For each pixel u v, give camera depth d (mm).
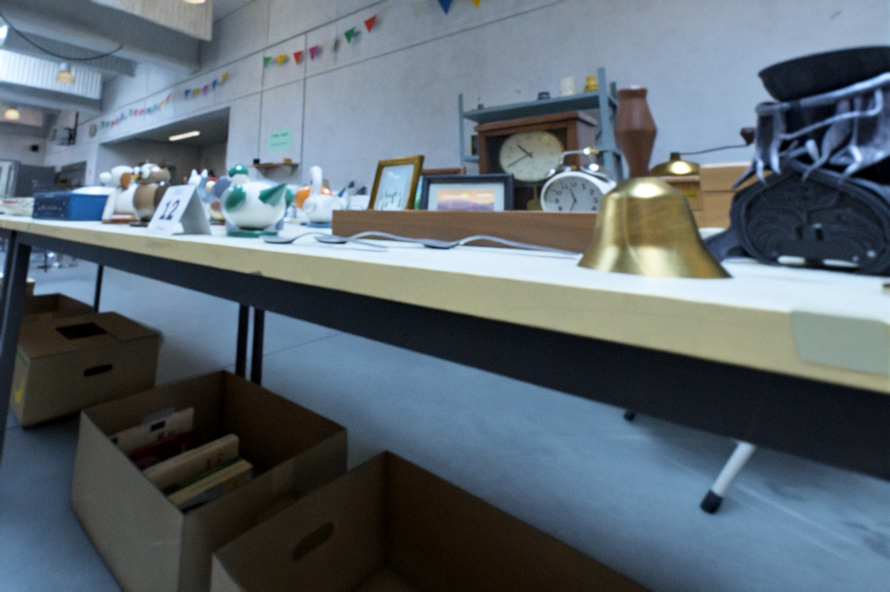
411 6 3820
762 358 142
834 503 983
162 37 6263
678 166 695
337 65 4449
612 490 1015
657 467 1112
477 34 3402
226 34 6170
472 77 3379
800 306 143
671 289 174
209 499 815
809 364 135
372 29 4197
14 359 979
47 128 12651
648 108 246
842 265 285
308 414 979
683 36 2485
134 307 2819
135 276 4126
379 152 3918
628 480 1055
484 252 334
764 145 286
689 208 227
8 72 7501
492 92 3245
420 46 3769
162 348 1994
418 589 733
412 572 746
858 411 141
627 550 832
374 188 959
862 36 2014
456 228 401
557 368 202
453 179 768
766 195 274
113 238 547
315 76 4687
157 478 824
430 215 420
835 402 144
